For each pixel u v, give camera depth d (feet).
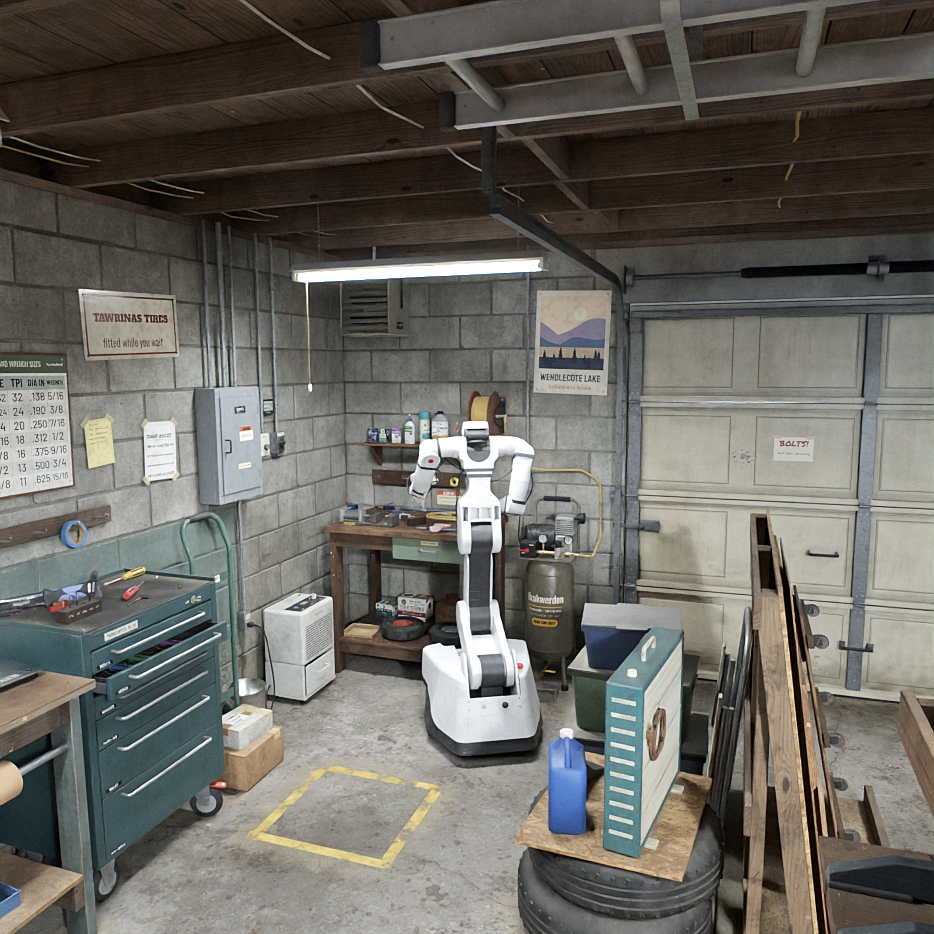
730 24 5.321
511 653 12.226
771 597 6.622
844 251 13.259
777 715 6.720
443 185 10.279
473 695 12.235
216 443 12.172
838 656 13.991
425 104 8.172
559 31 4.119
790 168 9.907
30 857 9.047
